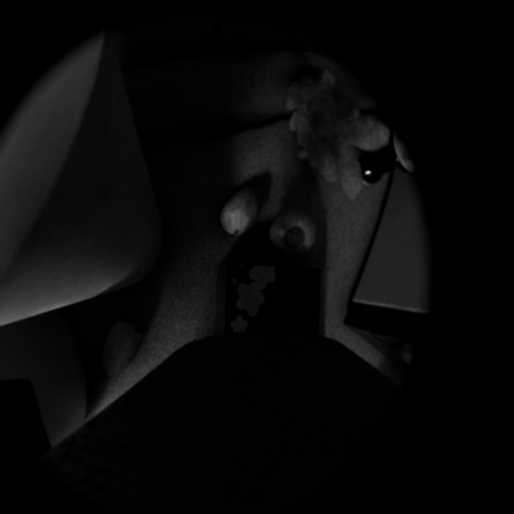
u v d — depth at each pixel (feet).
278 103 0.845
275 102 0.834
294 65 0.638
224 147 0.903
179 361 0.344
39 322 0.615
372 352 0.998
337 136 0.676
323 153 0.795
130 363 0.863
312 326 0.769
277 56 0.622
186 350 0.401
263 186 0.923
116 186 0.219
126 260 0.398
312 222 0.801
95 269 0.277
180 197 0.883
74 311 0.836
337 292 0.968
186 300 0.888
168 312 0.879
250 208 0.786
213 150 0.897
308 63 0.638
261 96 0.778
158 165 0.872
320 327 0.959
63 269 0.195
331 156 0.795
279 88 0.750
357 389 0.192
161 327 0.876
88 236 0.203
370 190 0.992
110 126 0.168
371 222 0.992
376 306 0.791
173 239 0.880
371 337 0.816
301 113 0.730
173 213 0.880
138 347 0.791
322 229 0.957
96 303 0.846
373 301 0.806
